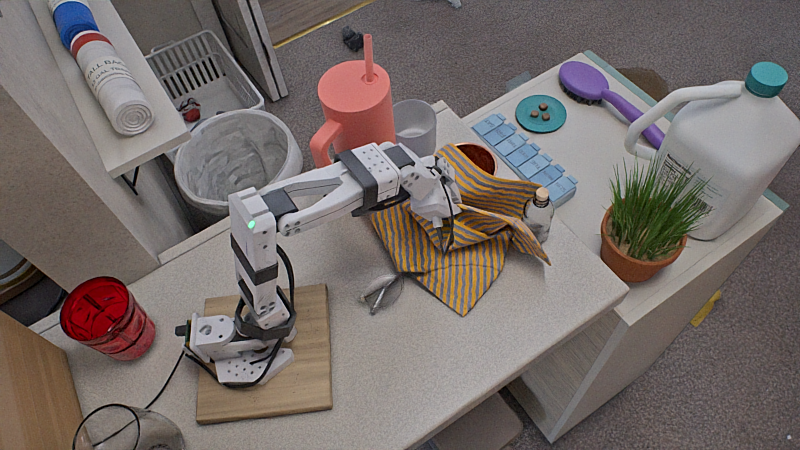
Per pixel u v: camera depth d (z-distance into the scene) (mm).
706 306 1641
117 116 826
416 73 2282
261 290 577
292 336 691
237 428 686
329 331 739
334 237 817
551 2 2445
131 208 863
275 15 2541
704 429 1506
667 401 1551
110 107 825
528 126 1017
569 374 1115
